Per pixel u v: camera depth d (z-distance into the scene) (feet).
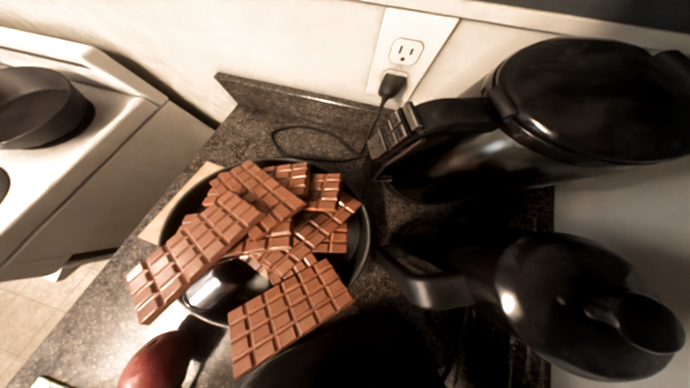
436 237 0.635
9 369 2.967
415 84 0.733
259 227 0.581
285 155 1.119
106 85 1.276
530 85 0.316
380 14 0.534
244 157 1.127
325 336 0.745
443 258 0.530
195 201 0.932
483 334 0.761
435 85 0.728
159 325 0.822
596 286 0.310
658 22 0.403
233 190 0.728
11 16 1.042
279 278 0.761
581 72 0.312
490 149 0.396
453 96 0.758
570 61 0.323
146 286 0.527
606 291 0.295
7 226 0.980
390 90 0.694
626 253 0.526
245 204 0.618
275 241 0.560
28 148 1.135
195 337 0.808
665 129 0.275
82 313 0.837
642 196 0.543
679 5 0.373
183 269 0.529
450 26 0.505
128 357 0.782
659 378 0.408
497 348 0.692
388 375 0.513
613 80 0.304
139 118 1.319
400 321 0.752
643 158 0.282
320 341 0.724
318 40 0.670
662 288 0.451
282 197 0.648
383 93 0.705
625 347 0.297
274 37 0.709
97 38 1.029
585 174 0.357
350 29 0.600
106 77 1.135
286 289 0.729
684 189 0.481
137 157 1.411
